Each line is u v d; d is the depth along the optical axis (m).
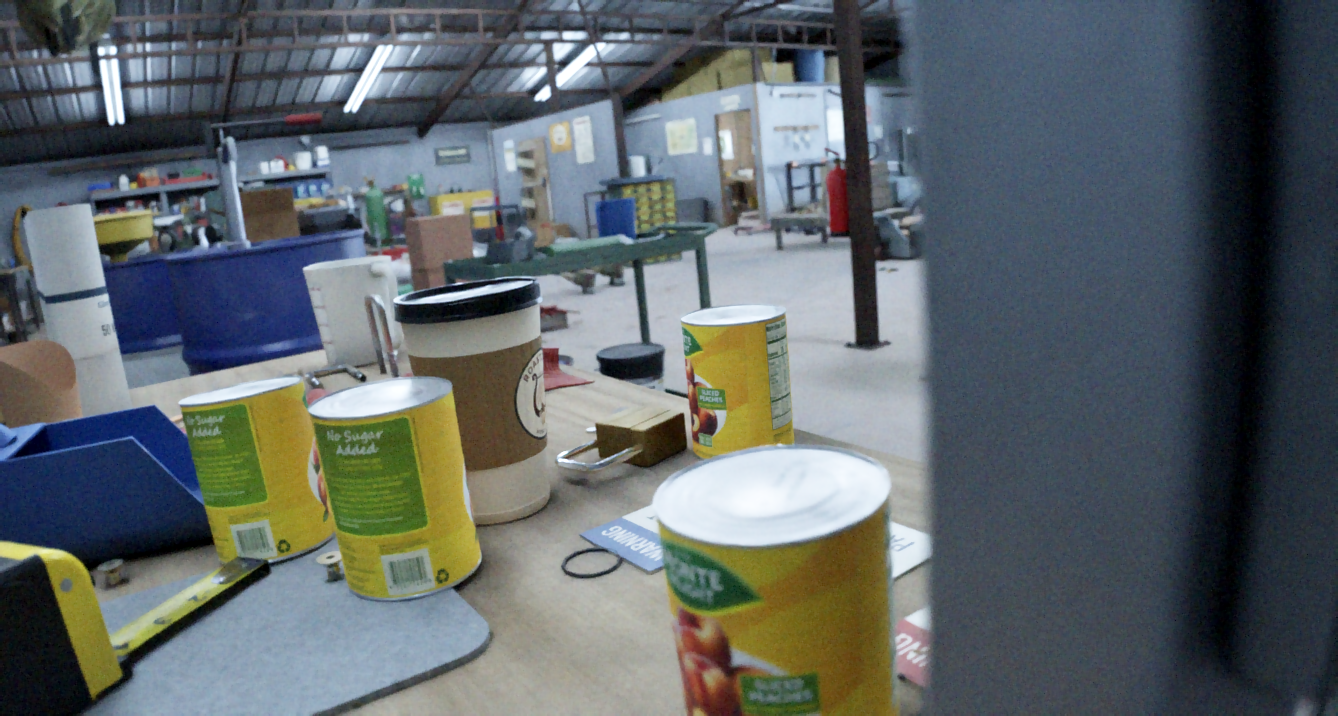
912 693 0.298
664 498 0.263
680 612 0.248
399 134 14.269
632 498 0.523
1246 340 0.079
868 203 4.386
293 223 4.570
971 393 0.093
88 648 0.314
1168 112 0.068
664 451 0.588
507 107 14.910
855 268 4.481
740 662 0.234
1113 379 0.078
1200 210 0.068
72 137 10.582
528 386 0.493
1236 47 0.069
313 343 2.116
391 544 0.394
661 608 0.384
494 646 0.361
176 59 9.392
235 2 8.535
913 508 0.464
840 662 0.233
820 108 14.143
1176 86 0.067
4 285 8.268
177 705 0.314
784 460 0.281
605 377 0.852
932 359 0.097
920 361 4.116
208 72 10.027
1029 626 0.092
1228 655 0.084
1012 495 0.091
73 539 0.451
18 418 0.631
